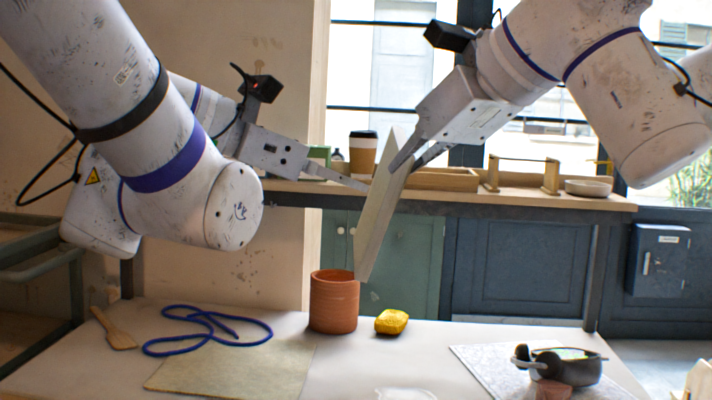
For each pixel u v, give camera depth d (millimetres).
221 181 623
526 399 1010
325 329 1295
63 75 469
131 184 585
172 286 1485
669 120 533
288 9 1375
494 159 1230
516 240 3442
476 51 694
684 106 539
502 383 1073
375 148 1287
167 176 576
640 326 3442
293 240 1445
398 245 3141
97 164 699
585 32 577
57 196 1479
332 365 1138
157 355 1114
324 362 1149
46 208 1486
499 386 1061
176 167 576
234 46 1396
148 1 1397
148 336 1215
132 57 501
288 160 809
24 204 603
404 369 1134
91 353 1104
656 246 3244
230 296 1476
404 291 3171
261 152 793
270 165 801
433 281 3147
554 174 1216
